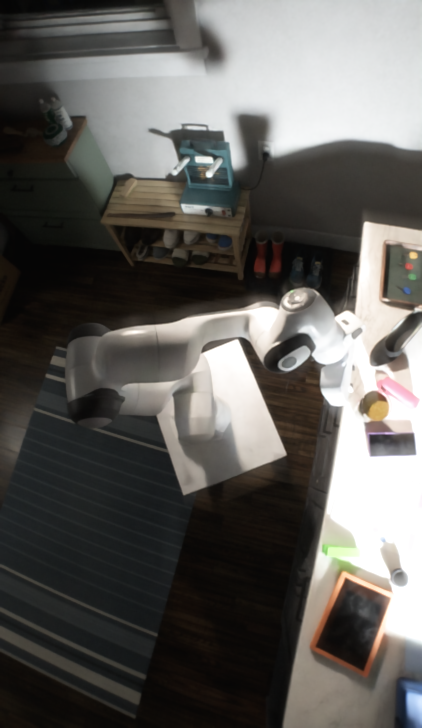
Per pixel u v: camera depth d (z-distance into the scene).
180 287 2.351
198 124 1.604
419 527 0.962
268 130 1.553
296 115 1.442
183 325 0.681
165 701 1.649
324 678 0.881
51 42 1.395
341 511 1.009
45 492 2.069
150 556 1.882
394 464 1.027
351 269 2.221
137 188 2.022
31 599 1.887
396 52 1.110
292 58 1.213
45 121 1.703
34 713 1.709
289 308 0.673
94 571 1.894
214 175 1.725
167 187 1.997
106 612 1.818
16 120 1.770
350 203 1.874
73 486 2.057
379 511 0.993
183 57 1.256
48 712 1.702
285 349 0.692
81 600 1.853
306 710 0.864
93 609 1.831
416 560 0.938
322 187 1.816
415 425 1.050
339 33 1.099
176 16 1.141
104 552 1.919
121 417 2.143
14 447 2.187
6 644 1.829
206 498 1.941
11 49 1.427
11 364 2.371
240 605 1.748
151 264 2.437
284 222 2.178
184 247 2.102
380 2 0.998
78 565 1.914
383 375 1.110
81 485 2.052
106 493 2.019
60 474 2.090
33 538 1.994
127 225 1.963
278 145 1.623
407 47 1.089
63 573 1.911
